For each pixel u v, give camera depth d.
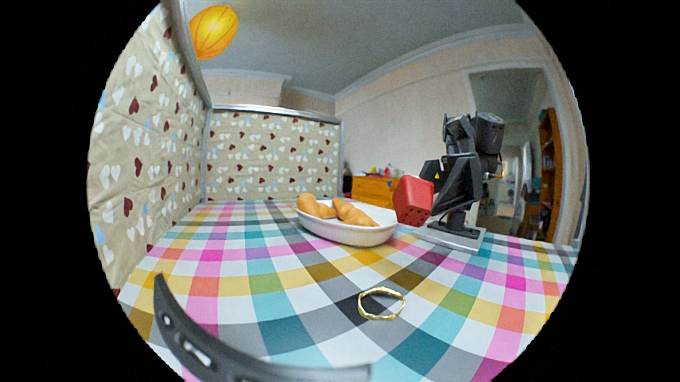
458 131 0.222
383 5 0.854
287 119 0.939
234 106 0.727
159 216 0.220
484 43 0.731
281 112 0.885
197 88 0.404
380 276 0.251
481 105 2.382
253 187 0.861
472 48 0.908
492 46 0.657
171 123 0.270
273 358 0.075
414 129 1.892
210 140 0.690
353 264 0.297
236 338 0.085
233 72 1.943
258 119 0.839
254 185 0.863
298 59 1.971
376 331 0.126
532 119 1.296
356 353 0.094
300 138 0.999
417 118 1.834
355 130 2.986
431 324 0.118
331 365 0.077
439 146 1.599
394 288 0.212
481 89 1.817
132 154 0.107
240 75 2.069
